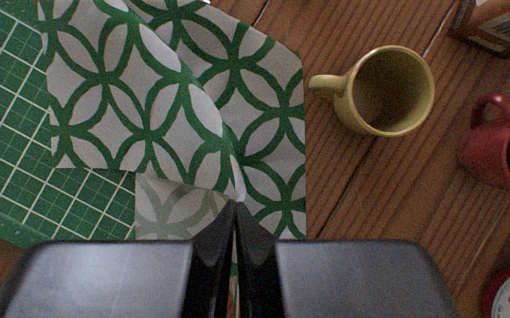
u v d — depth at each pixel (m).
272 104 0.246
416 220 0.265
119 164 0.230
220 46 0.234
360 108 0.248
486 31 0.234
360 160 0.258
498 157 0.211
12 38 0.226
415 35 0.254
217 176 0.168
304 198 0.254
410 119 0.212
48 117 0.231
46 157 0.233
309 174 0.254
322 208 0.257
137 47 0.194
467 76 0.260
